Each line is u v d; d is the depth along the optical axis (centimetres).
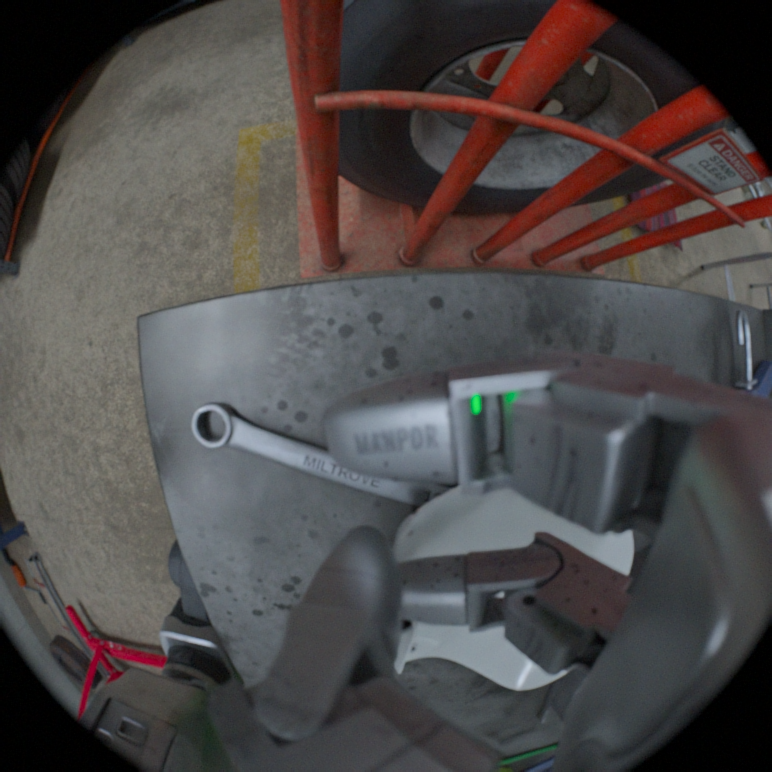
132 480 97.4
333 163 41.6
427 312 14.9
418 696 17.5
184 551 14.5
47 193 75.1
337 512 15.3
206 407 13.3
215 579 14.8
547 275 15.5
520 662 16.1
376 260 101.0
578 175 45.8
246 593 15.1
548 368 6.0
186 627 30.2
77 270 85.7
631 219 58.3
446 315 15.0
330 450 7.9
